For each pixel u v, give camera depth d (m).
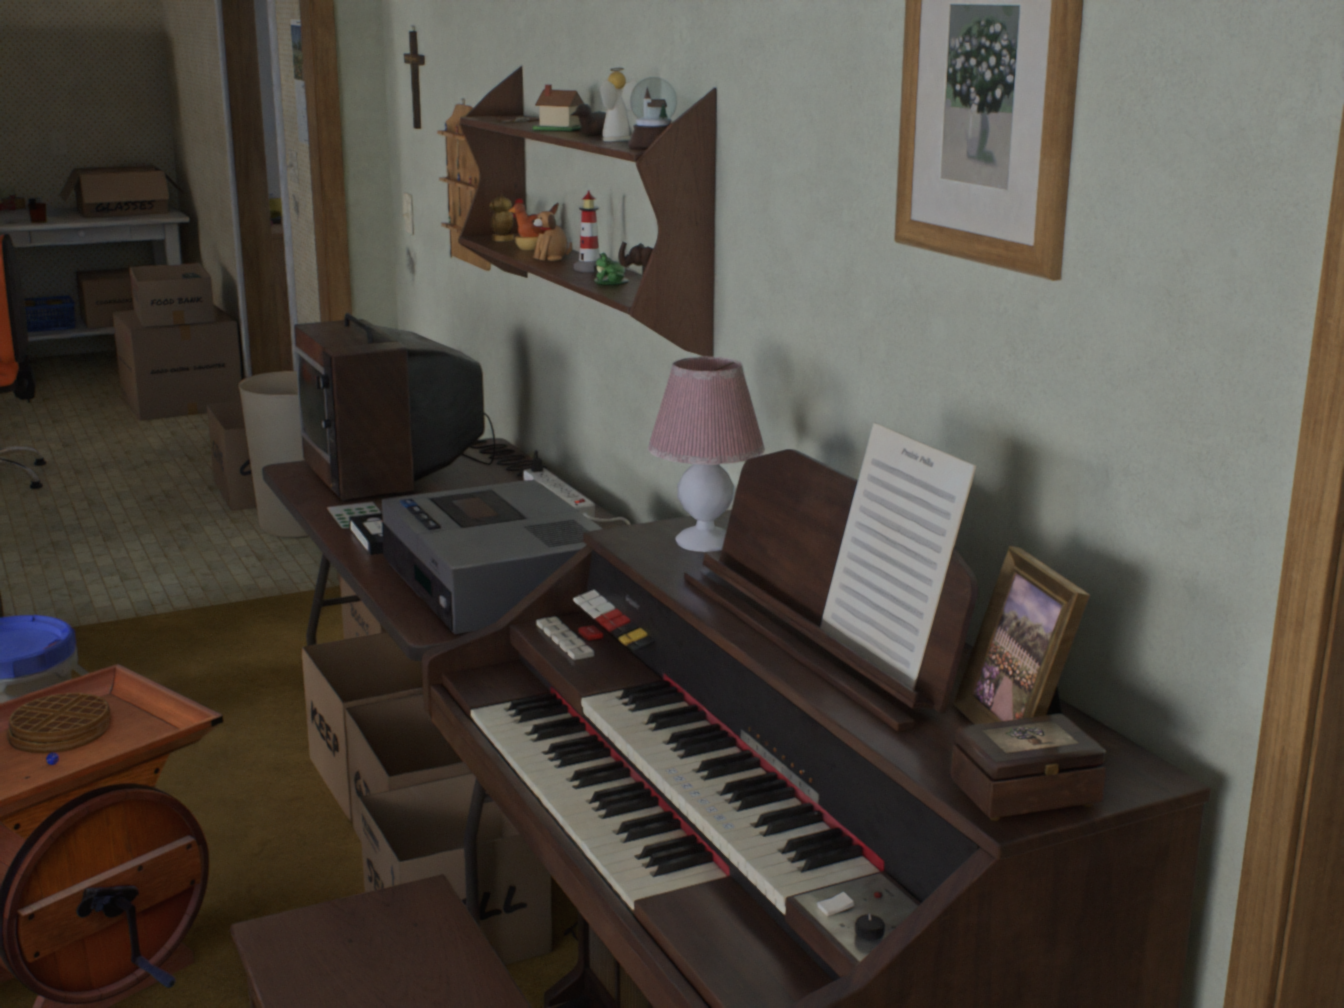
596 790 2.218
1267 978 1.827
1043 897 1.755
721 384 2.484
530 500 3.049
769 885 1.866
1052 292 2.034
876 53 2.320
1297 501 1.691
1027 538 2.149
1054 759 1.729
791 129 2.566
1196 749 1.906
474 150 3.601
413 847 3.217
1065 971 1.807
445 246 4.288
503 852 2.989
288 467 3.705
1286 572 1.718
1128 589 1.978
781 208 2.629
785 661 2.155
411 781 3.193
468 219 3.641
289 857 3.447
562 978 2.908
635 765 2.229
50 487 6.015
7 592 4.959
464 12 3.902
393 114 4.562
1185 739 1.921
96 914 2.813
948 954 1.713
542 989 2.994
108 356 8.189
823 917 1.790
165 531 5.530
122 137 8.054
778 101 2.592
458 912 2.380
